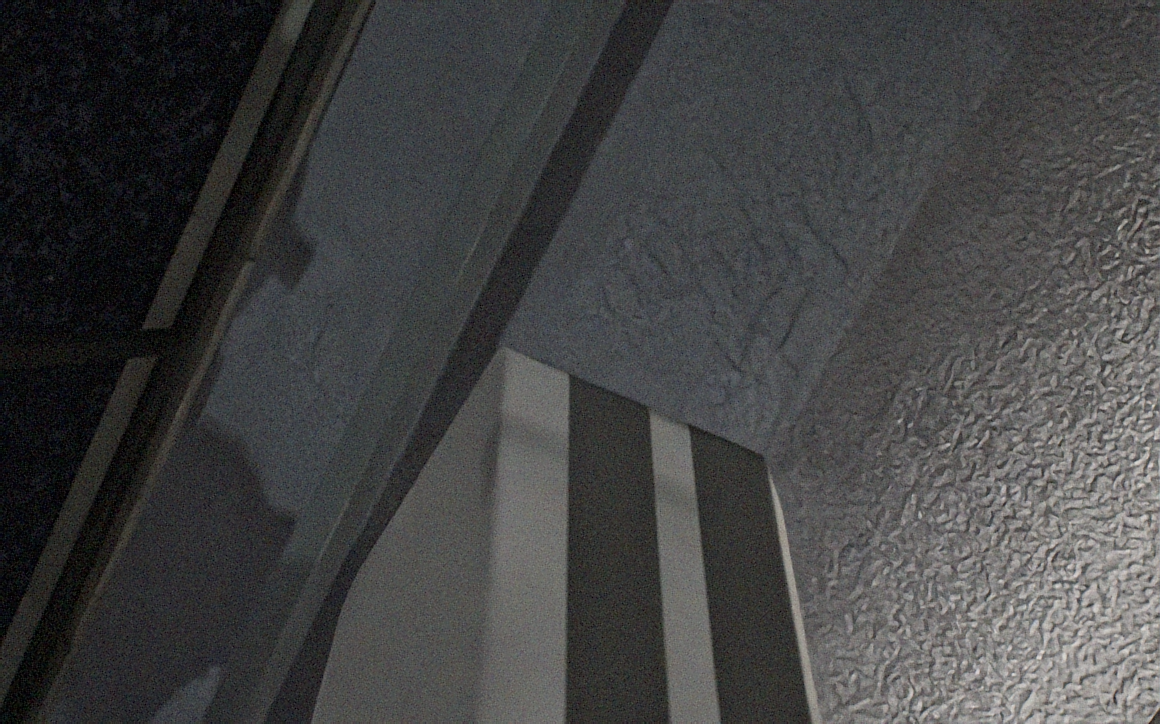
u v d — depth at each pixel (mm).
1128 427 801
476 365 1046
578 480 57
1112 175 810
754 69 931
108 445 1244
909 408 869
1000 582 837
